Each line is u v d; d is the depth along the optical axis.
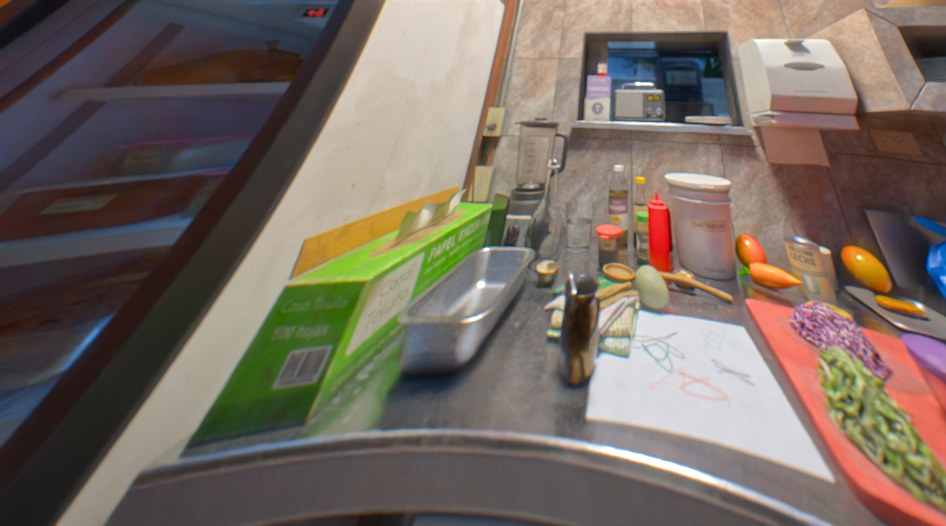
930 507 0.369
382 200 0.722
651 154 1.040
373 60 0.684
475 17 1.087
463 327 0.460
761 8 1.234
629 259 0.799
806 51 0.954
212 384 0.519
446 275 0.580
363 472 0.390
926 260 0.865
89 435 0.446
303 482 0.397
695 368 0.472
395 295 0.526
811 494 0.363
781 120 0.891
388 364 0.487
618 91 1.192
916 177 0.950
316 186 0.591
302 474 0.399
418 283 0.574
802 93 0.889
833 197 0.942
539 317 0.560
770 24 1.199
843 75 0.898
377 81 0.694
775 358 0.512
